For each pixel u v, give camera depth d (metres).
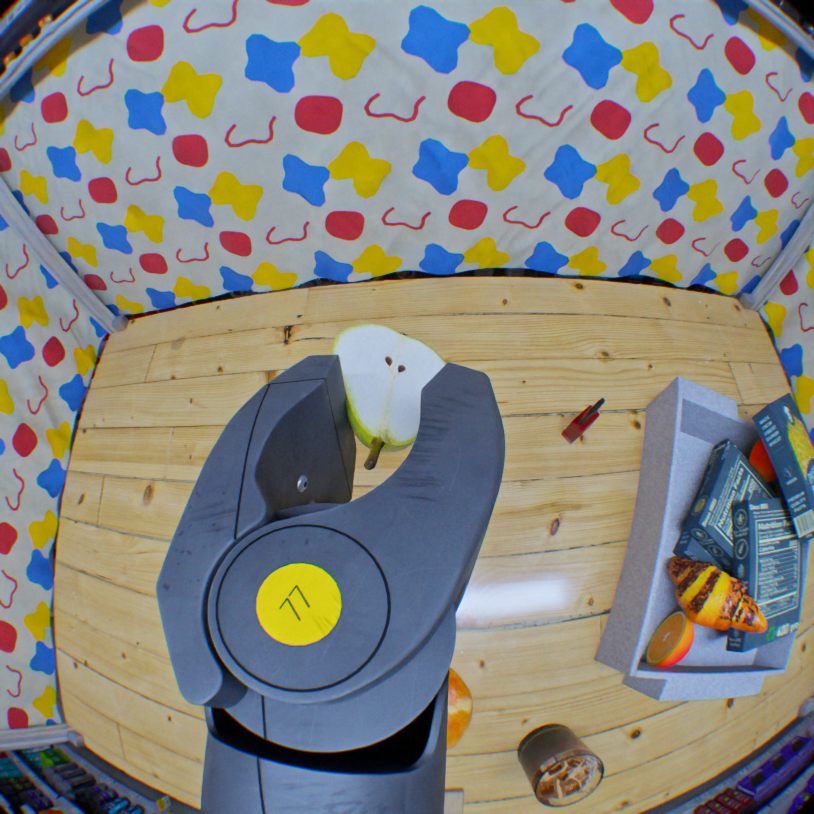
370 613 0.064
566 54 0.250
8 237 0.327
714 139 0.288
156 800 0.552
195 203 0.450
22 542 0.384
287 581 0.069
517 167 0.425
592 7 0.176
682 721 0.276
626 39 0.202
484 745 0.318
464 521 0.078
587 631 0.370
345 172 0.432
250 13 0.200
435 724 0.062
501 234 0.546
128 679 0.360
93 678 0.352
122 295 0.609
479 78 0.303
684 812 0.382
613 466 0.456
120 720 0.322
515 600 0.399
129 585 0.430
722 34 0.121
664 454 0.383
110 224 0.438
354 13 0.225
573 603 0.388
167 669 0.374
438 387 0.119
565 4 0.184
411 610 0.064
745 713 0.240
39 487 0.450
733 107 0.220
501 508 0.450
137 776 0.268
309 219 0.512
